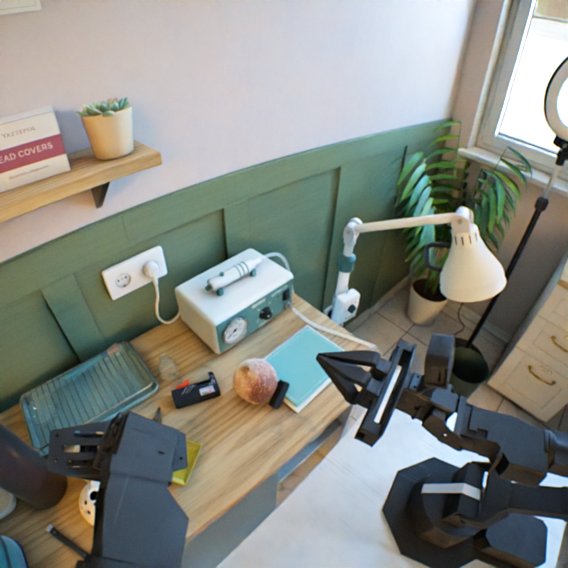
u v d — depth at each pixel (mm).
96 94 513
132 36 497
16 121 379
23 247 553
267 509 857
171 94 609
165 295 872
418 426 665
